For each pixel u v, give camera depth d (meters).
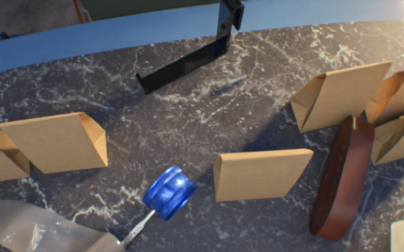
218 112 0.535
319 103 0.455
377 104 0.521
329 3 0.603
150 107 0.536
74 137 0.420
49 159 0.461
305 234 0.484
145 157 0.513
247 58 0.563
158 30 0.578
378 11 0.602
